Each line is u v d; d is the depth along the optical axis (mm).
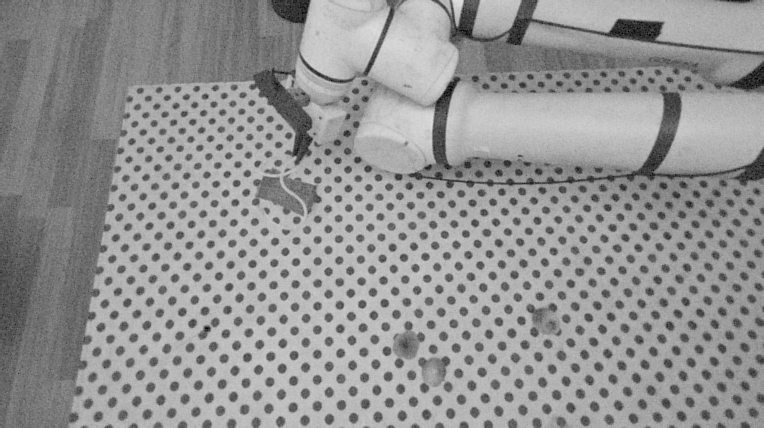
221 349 741
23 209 1584
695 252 800
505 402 714
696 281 782
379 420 704
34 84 1767
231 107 904
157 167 857
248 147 872
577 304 767
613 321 758
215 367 731
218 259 794
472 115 528
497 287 778
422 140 563
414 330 752
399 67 454
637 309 765
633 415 707
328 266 790
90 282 1494
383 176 851
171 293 773
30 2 1912
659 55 449
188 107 904
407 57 445
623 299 771
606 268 789
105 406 711
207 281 781
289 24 1873
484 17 479
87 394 717
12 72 1787
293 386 721
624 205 831
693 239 808
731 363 734
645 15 426
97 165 1644
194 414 707
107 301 768
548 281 781
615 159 464
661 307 766
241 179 848
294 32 1858
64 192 1607
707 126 399
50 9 1899
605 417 706
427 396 717
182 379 725
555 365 733
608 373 729
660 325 755
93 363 733
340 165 859
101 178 1626
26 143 1676
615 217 823
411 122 558
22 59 1809
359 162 861
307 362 734
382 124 563
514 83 925
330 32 428
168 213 824
